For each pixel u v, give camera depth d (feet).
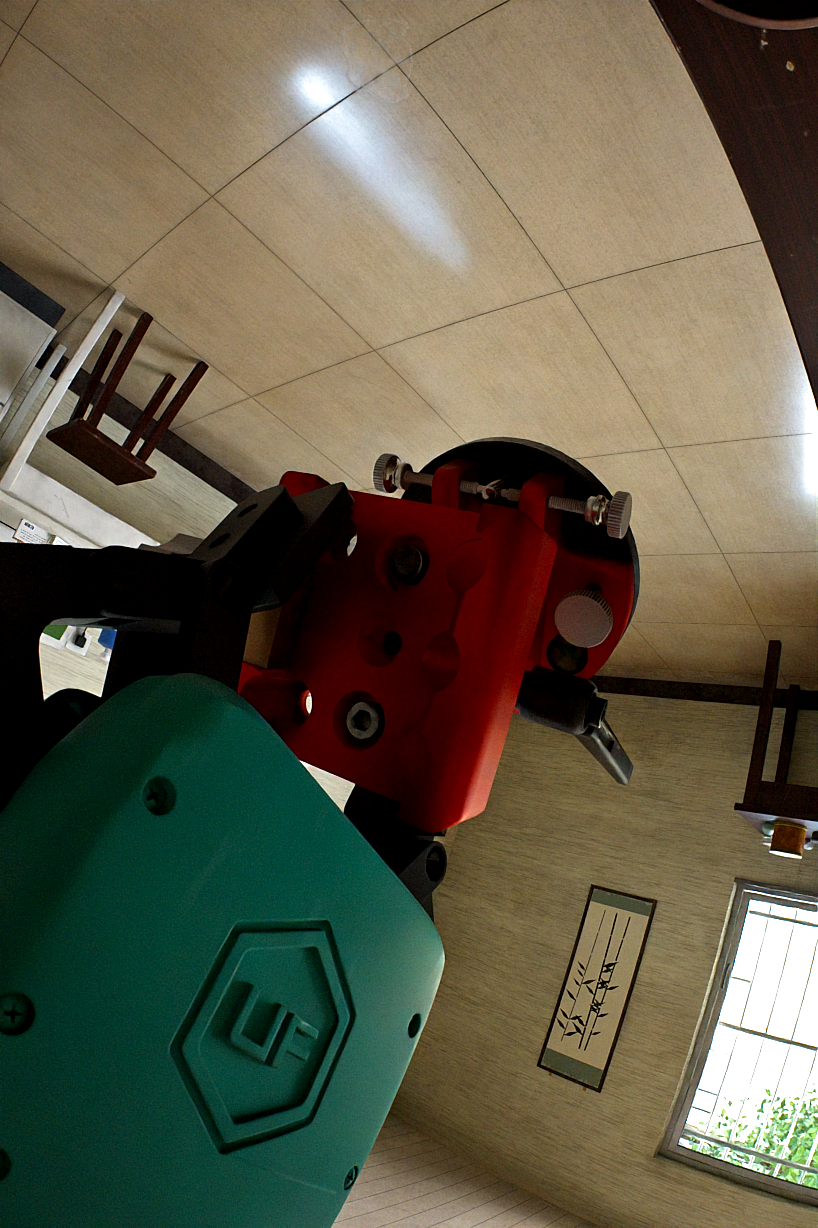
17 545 0.310
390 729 0.548
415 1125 10.689
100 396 5.896
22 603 0.309
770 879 9.169
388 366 5.977
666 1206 7.622
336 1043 0.350
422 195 4.048
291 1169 0.302
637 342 4.726
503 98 3.196
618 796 11.409
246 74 3.392
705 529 6.812
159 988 0.265
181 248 5.116
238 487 9.296
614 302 4.435
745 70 0.926
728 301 4.046
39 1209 0.189
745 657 9.616
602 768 11.842
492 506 0.484
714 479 5.964
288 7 2.893
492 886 12.155
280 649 0.571
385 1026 0.393
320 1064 0.337
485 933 11.791
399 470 0.731
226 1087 0.283
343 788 10.938
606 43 2.688
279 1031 0.320
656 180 3.395
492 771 0.543
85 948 0.243
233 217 4.652
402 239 4.478
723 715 10.810
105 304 5.861
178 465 8.600
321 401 6.852
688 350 4.610
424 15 2.806
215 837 0.309
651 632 9.909
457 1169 9.350
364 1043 0.373
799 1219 6.402
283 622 0.563
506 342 5.210
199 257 5.181
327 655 0.583
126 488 8.064
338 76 3.303
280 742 0.357
